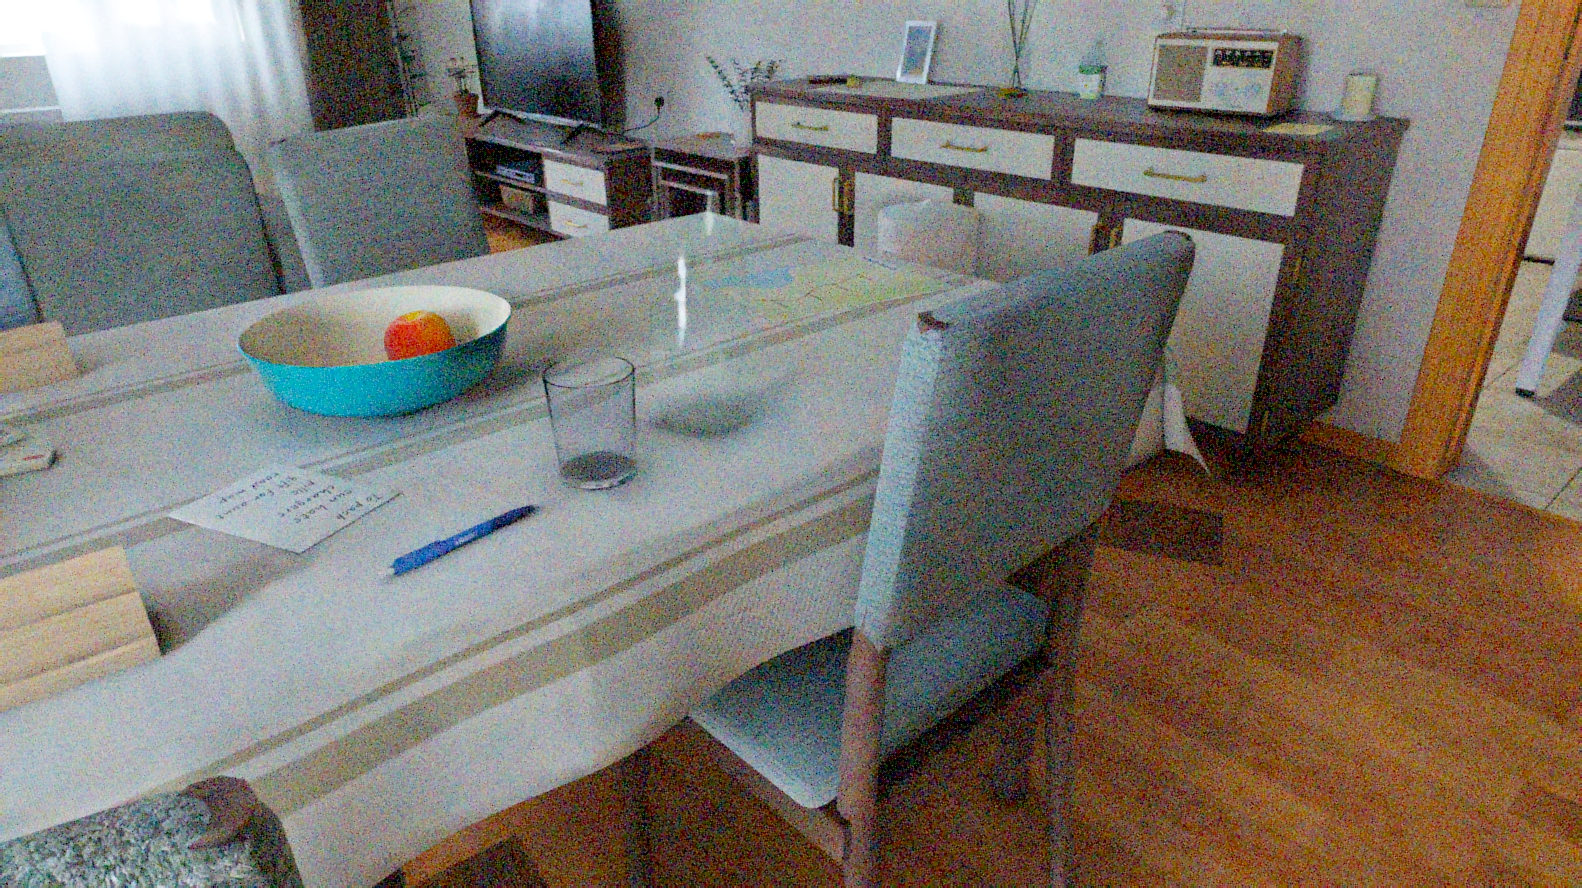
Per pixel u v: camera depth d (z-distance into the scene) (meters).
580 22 4.154
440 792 0.698
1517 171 2.131
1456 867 1.399
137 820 0.286
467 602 0.689
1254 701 1.722
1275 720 1.678
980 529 0.849
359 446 0.923
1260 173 2.106
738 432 0.936
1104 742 1.638
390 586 0.709
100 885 0.272
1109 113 2.410
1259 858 1.420
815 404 0.993
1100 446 0.945
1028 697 1.121
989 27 3.009
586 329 1.218
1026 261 2.618
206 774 0.583
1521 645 1.849
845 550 0.907
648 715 0.791
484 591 0.701
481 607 0.684
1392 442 2.496
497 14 4.646
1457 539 2.191
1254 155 2.108
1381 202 2.311
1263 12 2.424
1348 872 1.395
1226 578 2.069
